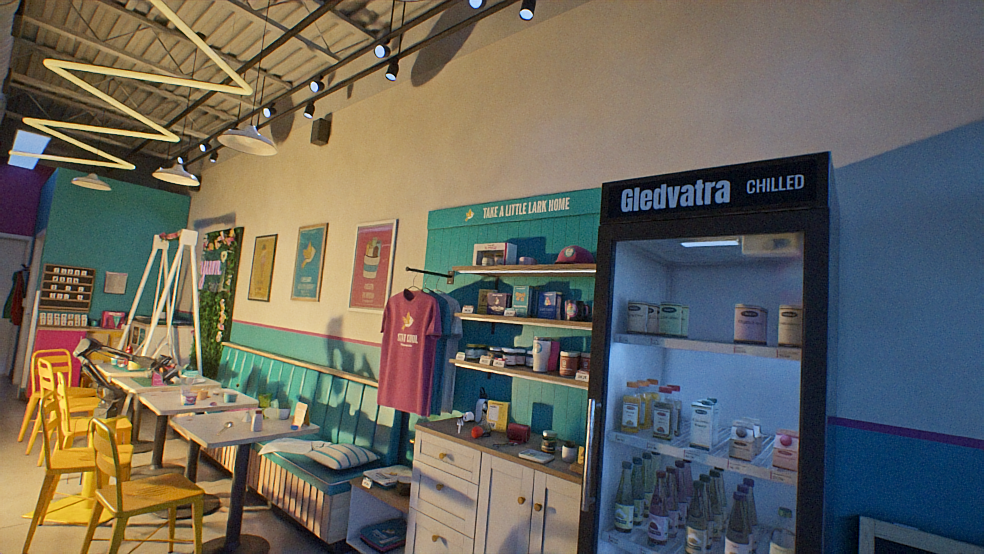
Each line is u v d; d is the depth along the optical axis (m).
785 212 1.177
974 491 1.348
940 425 1.415
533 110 2.660
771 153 1.824
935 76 1.521
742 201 1.250
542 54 2.668
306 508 2.757
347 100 4.084
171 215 6.563
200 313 5.724
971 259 1.414
